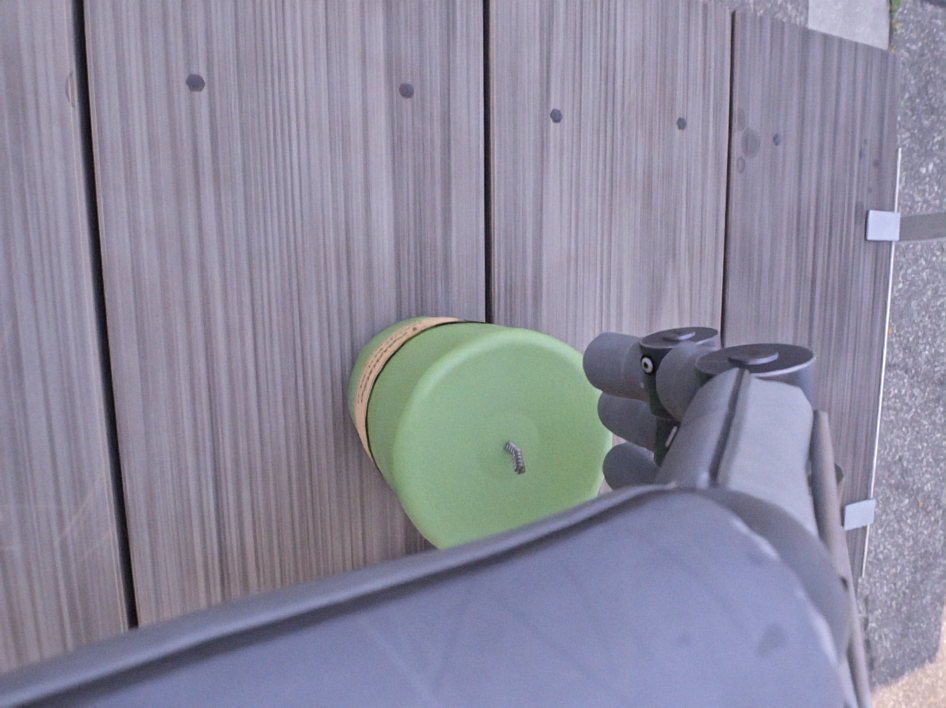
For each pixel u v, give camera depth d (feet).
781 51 0.940
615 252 0.865
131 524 0.662
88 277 0.617
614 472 0.420
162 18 0.612
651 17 0.840
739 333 0.977
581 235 0.840
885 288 1.111
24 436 0.610
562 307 0.842
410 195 0.739
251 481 0.707
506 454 0.484
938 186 5.174
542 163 0.802
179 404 0.666
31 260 0.594
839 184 1.028
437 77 0.733
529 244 0.810
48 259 0.599
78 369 0.622
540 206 0.809
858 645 0.176
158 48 0.614
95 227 0.637
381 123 0.714
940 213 1.591
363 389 0.601
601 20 0.810
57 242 0.601
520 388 0.478
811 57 0.967
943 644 6.199
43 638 0.639
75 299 0.613
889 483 5.419
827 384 1.079
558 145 0.808
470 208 0.771
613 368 0.303
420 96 0.728
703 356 0.229
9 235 0.584
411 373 0.471
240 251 0.671
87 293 0.618
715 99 0.902
